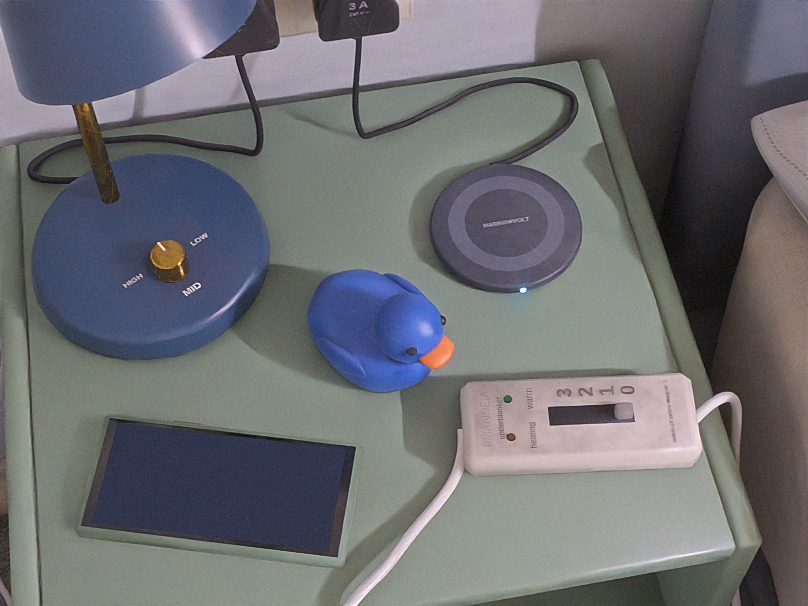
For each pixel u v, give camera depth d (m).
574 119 0.944
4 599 1.365
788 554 0.951
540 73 0.968
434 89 0.962
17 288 0.883
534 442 0.799
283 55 0.949
